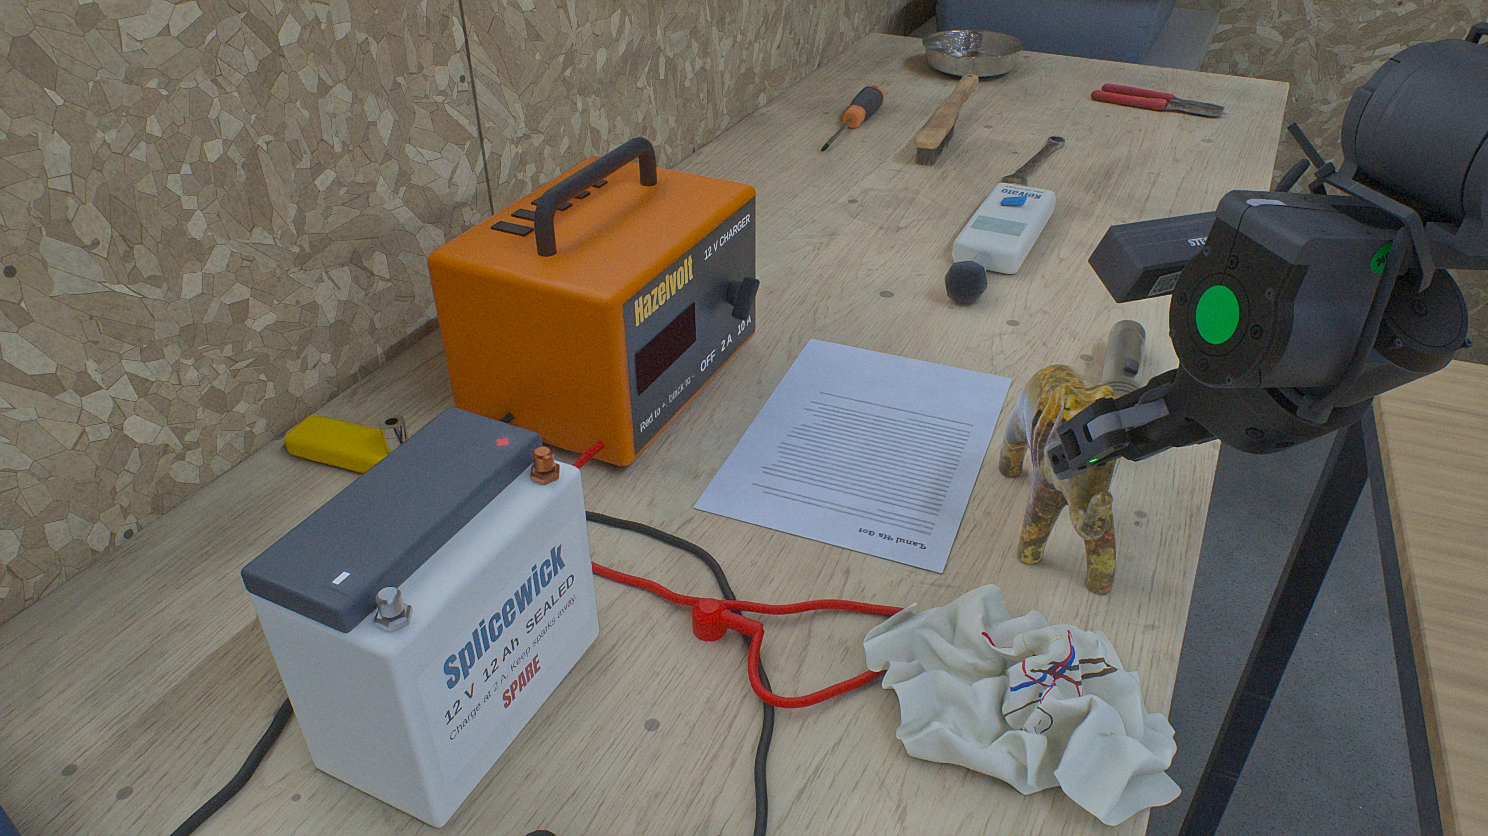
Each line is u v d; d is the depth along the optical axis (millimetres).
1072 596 657
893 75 1564
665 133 1235
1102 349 905
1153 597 656
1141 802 525
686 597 644
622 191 818
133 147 645
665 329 743
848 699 590
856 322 946
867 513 723
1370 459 771
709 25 1266
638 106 1166
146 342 687
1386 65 411
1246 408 476
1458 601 601
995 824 524
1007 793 539
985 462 772
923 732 543
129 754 562
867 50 1676
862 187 1207
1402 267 391
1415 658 583
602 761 557
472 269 716
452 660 491
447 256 726
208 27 671
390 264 874
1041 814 529
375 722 488
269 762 557
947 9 1746
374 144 824
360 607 459
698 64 1266
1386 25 1940
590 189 821
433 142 884
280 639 488
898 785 543
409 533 491
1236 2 2029
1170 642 624
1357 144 418
